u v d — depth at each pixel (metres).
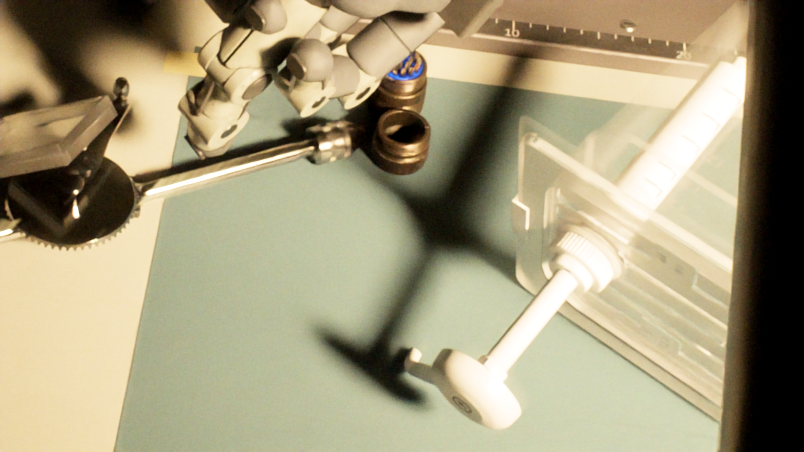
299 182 0.970
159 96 1.006
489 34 1.041
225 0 0.853
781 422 0.350
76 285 0.912
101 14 1.048
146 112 0.997
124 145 0.979
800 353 0.347
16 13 1.043
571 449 0.866
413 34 0.868
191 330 0.897
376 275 0.930
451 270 0.936
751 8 0.378
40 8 1.047
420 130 0.982
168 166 0.971
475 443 0.864
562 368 0.898
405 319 0.912
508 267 0.940
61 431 0.852
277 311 0.909
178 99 1.006
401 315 0.914
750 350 0.362
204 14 1.055
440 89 1.026
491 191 0.976
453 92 1.025
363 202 0.964
